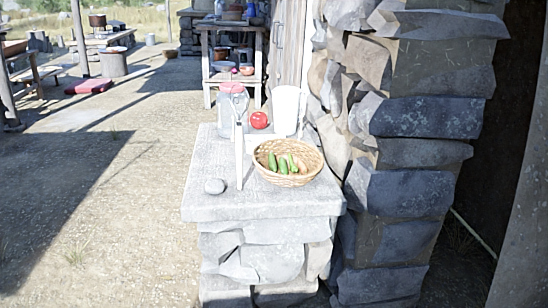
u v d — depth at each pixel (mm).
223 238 1053
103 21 5483
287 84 2025
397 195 971
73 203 1798
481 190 1636
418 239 1069
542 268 877
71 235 1560
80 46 4013
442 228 1752
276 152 1244
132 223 1680
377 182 952
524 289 888
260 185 1033
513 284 873
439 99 852
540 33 1114
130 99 3529
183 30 5685
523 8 1179
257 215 957
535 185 785
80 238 1547
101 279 1333
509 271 854
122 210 1773
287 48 2001
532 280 884
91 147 2445
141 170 2173
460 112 872
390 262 1134
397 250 1096
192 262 1462
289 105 1333
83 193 1894
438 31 783
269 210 954
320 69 1413
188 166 2252
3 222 1593
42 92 3398
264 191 1003
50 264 1376
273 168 1076
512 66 1319
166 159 2329
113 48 4382
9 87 2533
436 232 1100
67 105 3295
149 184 2024
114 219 1699
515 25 1255
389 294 1187
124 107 3288
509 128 1387
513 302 895
